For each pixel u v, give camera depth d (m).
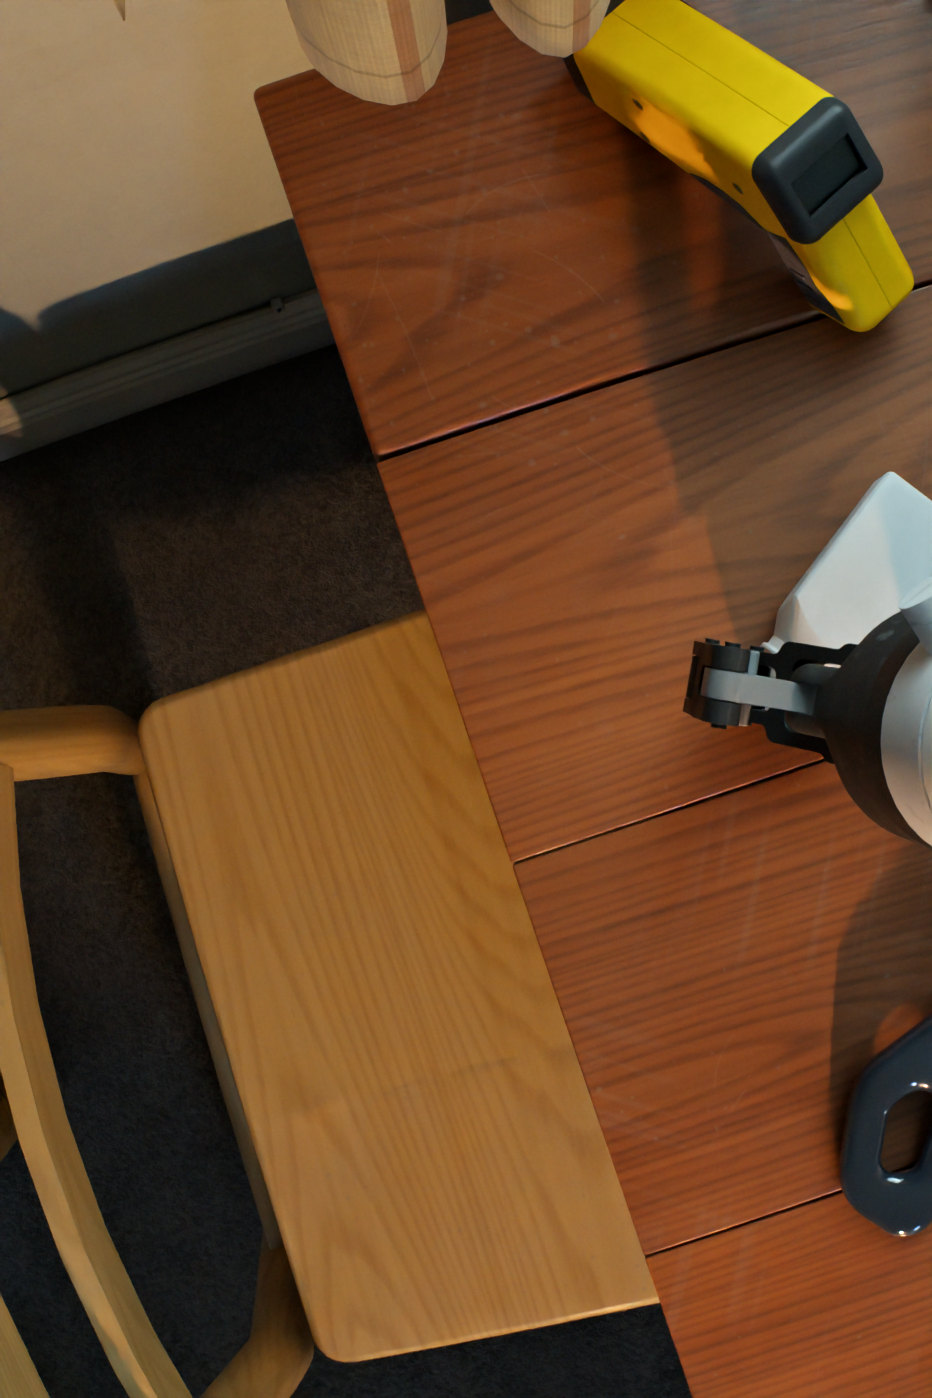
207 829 1.023
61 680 1.476
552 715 0.718
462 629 0.720
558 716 0.718
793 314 0.718
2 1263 1.469
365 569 1.470
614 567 0.718
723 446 0.718
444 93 0.724
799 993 0.713
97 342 1.299
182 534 1.475
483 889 1.017
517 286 0.722
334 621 1.470
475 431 0.721
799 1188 0.711
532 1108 1.014
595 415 0.720
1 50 0.790
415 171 0.724
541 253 0.722
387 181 0.724
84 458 1.479
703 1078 0.713
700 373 0.719
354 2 0.473
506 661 0.719
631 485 0.719
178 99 0.918
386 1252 1.015
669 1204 0.713
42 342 1.252
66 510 1.479
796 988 0.713
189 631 1.474
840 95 0.719
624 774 0.717
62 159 0.944
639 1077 0.714
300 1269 1.016
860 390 0.716
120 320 1.266
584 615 0.718
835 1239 0.710
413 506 0.721
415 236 0.723
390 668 1.021
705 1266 0.712
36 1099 0.849
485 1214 1.014
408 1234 1.015
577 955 0.716
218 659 1.472
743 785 0.715
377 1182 1.016
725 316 0.719
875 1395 0.708
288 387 1.475
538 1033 1.015
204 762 1.024
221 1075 1.238
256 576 1.473
